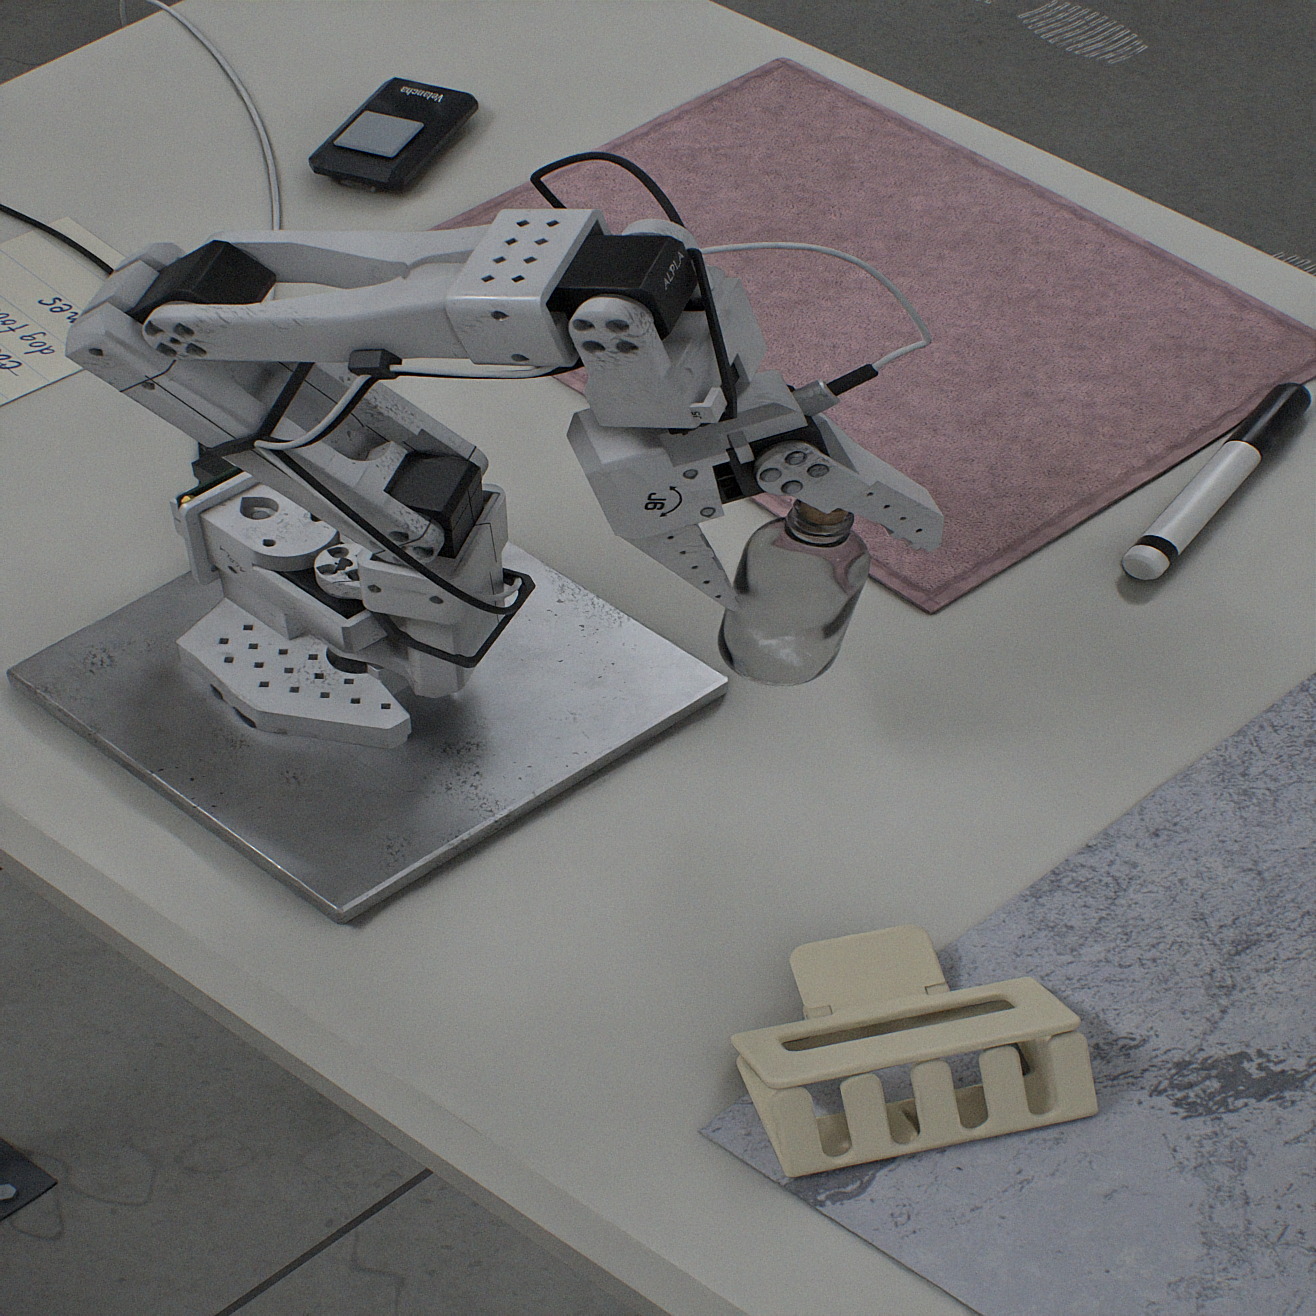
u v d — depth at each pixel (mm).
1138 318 1237
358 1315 1812
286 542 1035
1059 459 1177
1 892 2037
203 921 1021
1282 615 1123
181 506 1040
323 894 1015
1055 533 1148
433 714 1072
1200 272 1259
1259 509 1162
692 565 945
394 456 961
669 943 1016
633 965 1009
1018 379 1209
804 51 1370
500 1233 1854
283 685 1062
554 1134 962
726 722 1085
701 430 897
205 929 1018
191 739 1063
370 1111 984
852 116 1332
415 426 972
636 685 1082
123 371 918
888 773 1068
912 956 992
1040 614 1123
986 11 2760
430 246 884
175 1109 1916
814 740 1079
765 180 1299
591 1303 1819
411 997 999
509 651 1093
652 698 1078
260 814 1039
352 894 1015
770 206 1285
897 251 1265
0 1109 1914
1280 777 1066
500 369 1216
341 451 970
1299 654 1109
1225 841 1045
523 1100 971
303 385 964
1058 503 1160
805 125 1327
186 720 1069
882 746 1077
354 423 974
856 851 1044
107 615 1106
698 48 1371
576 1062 982
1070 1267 926
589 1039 988
